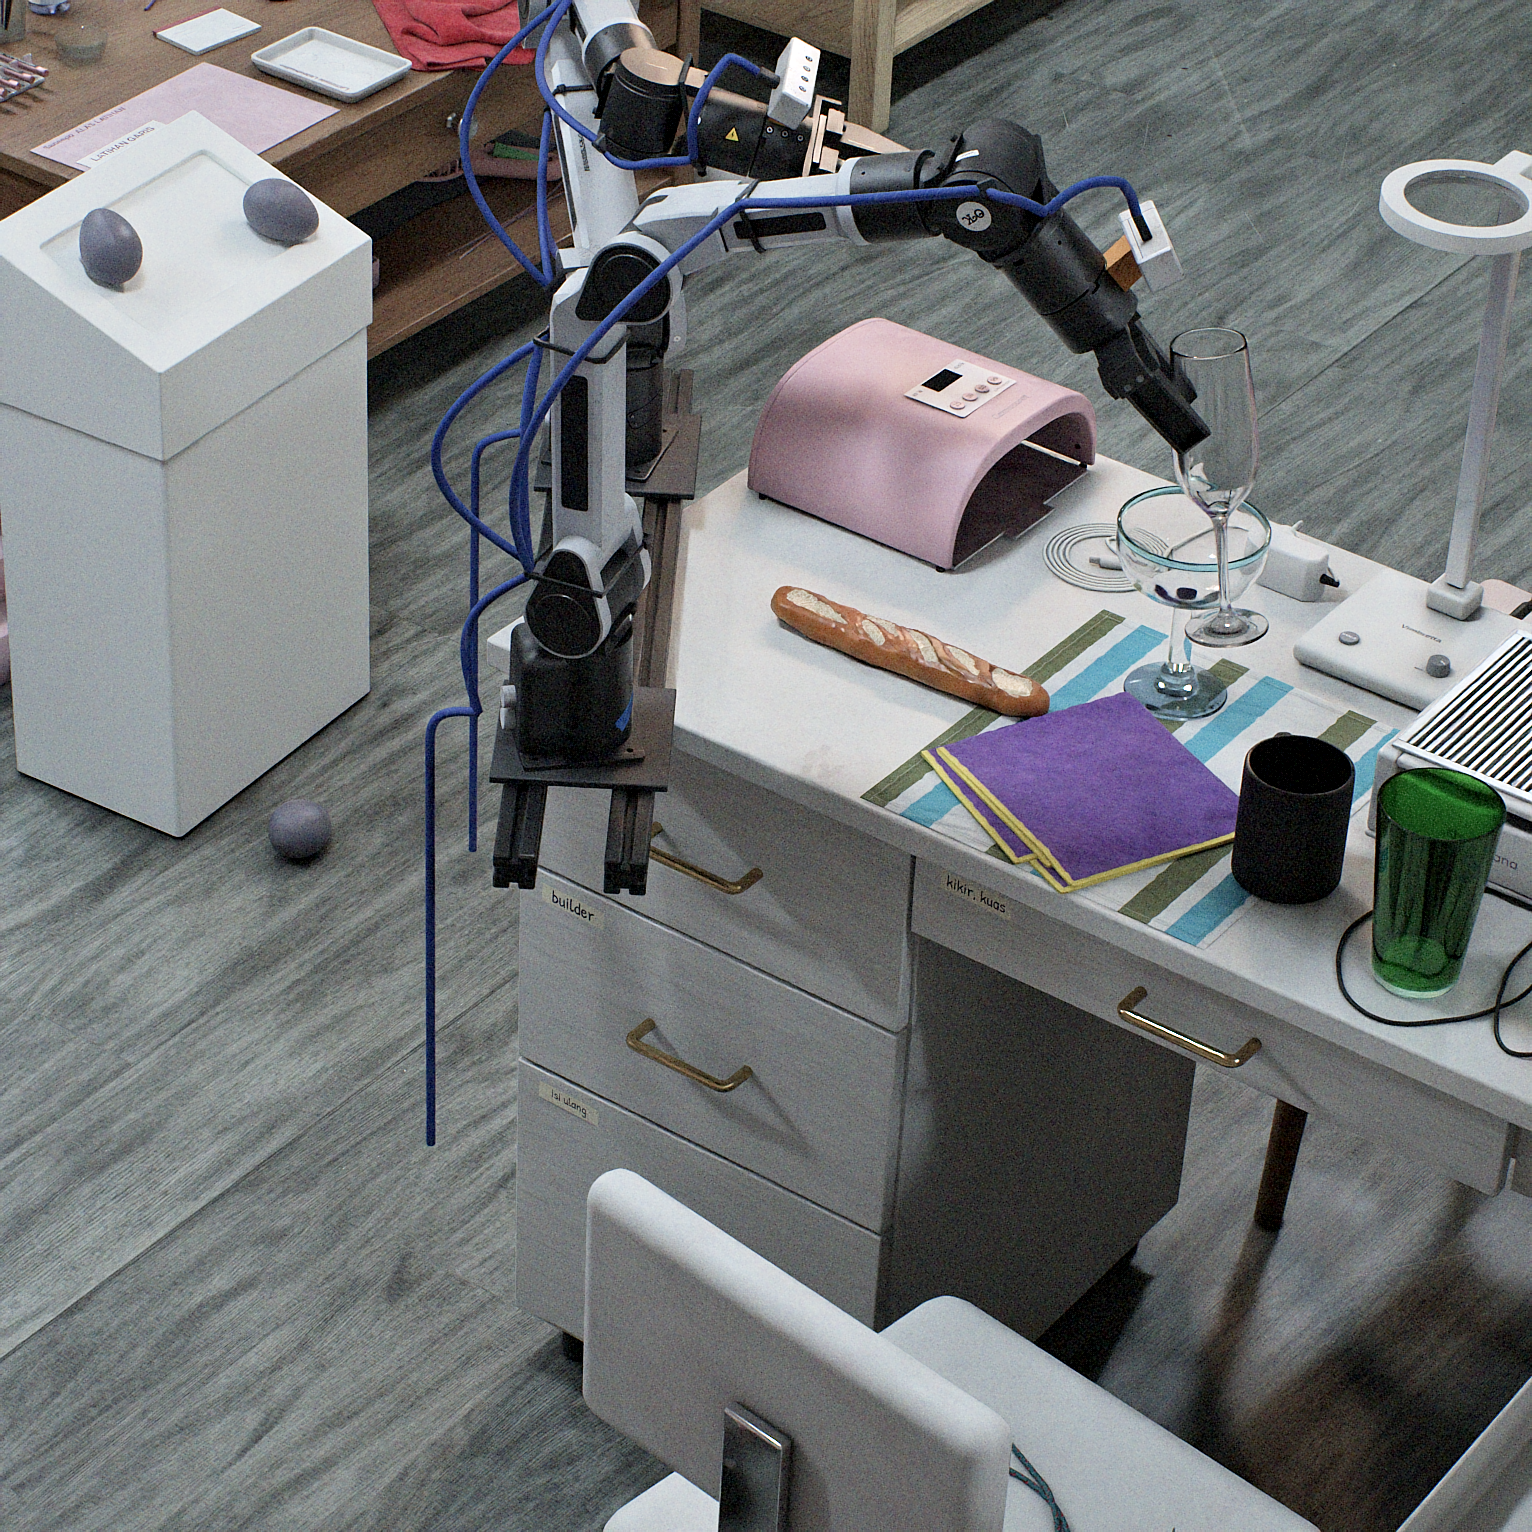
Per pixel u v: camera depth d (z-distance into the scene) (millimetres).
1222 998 3053
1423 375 5304
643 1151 3514
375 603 4765
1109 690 3298
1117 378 2784
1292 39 6110
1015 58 6012
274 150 4682
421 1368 3744
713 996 3377
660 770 3119
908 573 3427
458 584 4805
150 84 4807
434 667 4663
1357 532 4984
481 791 4474
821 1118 3366
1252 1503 2939
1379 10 6209
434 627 4729
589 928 3430
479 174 5339
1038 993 3459
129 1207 3903
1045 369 5272
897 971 3240
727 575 3412
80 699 4350
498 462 5029
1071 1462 2966
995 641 3349
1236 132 5843
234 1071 4073
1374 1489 3669
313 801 4445
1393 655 3319
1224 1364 3793
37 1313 3779
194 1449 3647
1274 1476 3677
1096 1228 3754
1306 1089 3044
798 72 3231
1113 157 5766
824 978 3292
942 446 3419
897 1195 3381
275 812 4336
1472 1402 3765
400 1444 3664
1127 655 3340
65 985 4171
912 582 3416
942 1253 3495
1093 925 3072
